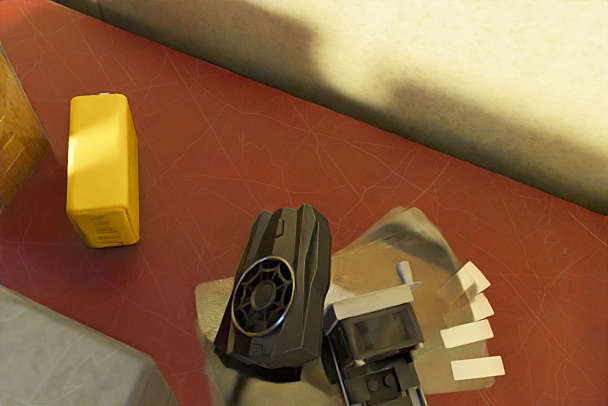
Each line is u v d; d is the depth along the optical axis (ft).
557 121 1.211
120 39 1.431
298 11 1.252
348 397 1.037
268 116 1.350
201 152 1.293
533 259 1.220
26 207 1.205
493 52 1.130
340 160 1.305
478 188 1.293
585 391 1.093
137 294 1.133
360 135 1.341
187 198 1.237
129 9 1.497
